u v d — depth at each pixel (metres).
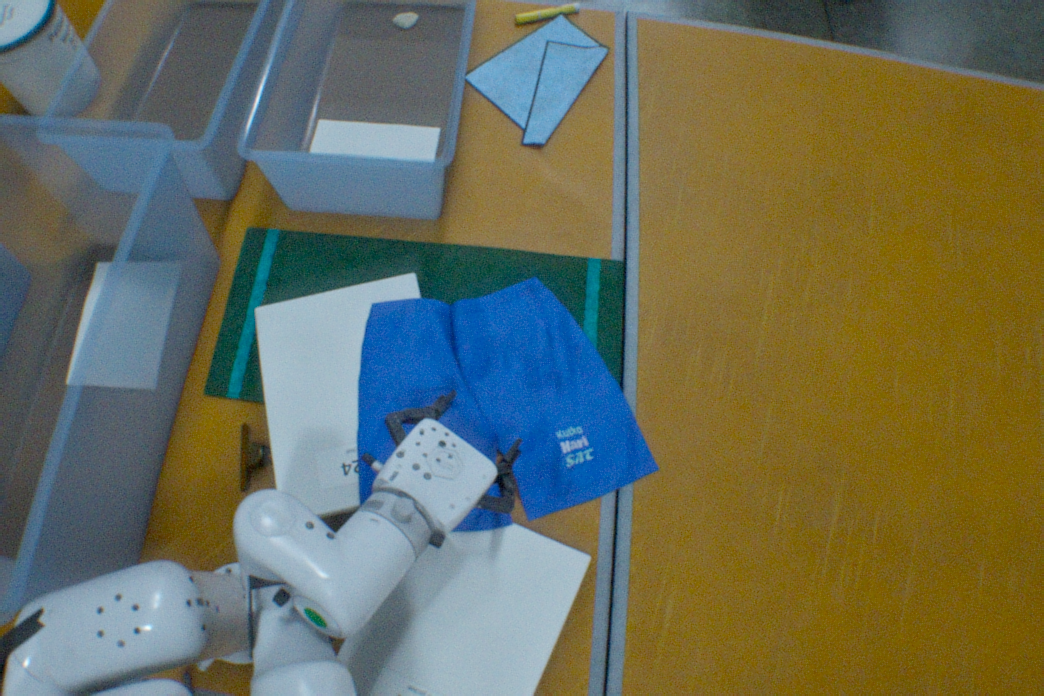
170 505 0.823
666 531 0.831
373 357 0.874
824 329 0.946
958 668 0.761
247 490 0.836
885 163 1.071
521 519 0.834
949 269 0.994
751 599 0.798
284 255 0.964
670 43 1.156
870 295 0.970
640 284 0.965
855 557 0.819
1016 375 0.925
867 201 1.038
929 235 1.018
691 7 2.456
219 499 0.829
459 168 1.034
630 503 0.845
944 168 1.074
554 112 1.068
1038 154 1.100
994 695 0.747
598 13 1.179
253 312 0.928
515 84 1.101
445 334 0.890
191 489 0.833
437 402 0.762
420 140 1.043
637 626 0.785
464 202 1.010
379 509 0.616
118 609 0.488
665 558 0.818
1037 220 1.041
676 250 0.989
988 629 0.780
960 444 0.881
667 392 0.903
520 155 1.047
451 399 0.764
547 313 0.934
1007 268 0.999
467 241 0.984
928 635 0.778
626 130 1.091
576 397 0.891
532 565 0.791
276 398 0.849
